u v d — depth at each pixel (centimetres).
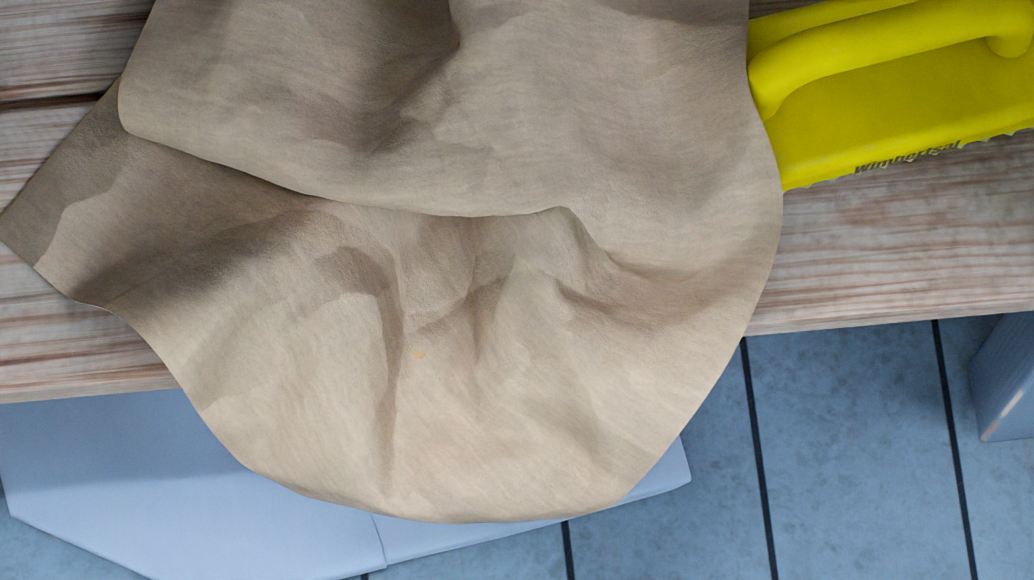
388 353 97.7
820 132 97.8
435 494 98.3
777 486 120.4
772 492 120.3
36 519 116.5
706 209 96.3
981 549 119.9
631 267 96.8
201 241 97.3
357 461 97.7
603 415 95.5
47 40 101.8
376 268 97.5
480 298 97.4
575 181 93.9
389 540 117.3
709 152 97.0
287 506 117.3
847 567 119.4
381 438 97.9
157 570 116.1
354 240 97.2
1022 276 100.8
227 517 116.9
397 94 97.6
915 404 121.8
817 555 119.5
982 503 120.6
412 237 99.6
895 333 122.8
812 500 120.2
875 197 101.5
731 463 120.6
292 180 97.0
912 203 101.5
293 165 96.8
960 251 101.0
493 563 118.7
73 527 116.5
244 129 97.4
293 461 98.8
